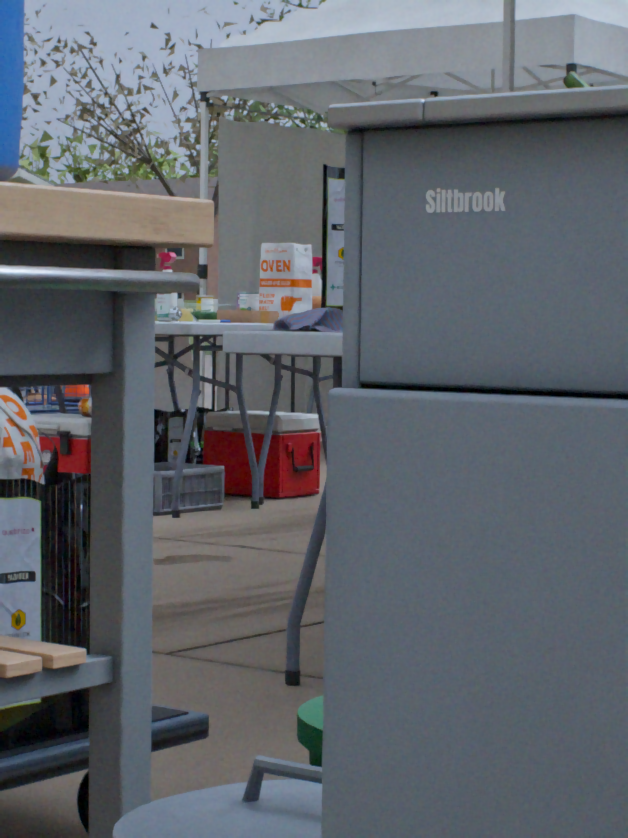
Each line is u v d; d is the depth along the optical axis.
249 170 11.109
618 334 1.063
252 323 7.415
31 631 2.495
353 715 1.160
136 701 1.827
